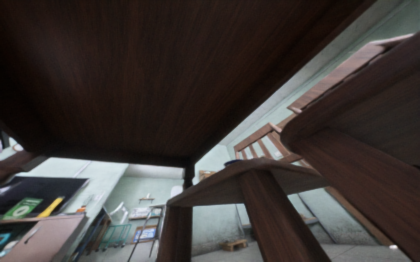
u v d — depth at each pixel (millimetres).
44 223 905
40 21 199
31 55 233
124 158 516
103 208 1693
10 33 206
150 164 544
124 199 4314
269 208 110
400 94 65
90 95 312
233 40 247
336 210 1237
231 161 349
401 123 91
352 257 817
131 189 4679
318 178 228
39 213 1020
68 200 1159
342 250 966
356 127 89
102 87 298
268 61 287
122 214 3948
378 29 1520
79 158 441
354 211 1111
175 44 242
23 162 353
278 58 284
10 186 1079
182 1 197
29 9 187
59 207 1096
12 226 1015
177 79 301
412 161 193
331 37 206
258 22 227
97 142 472
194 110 389
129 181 4893
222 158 3125
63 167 1515
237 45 254
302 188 313
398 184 53
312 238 97
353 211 1115
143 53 249
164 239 274
